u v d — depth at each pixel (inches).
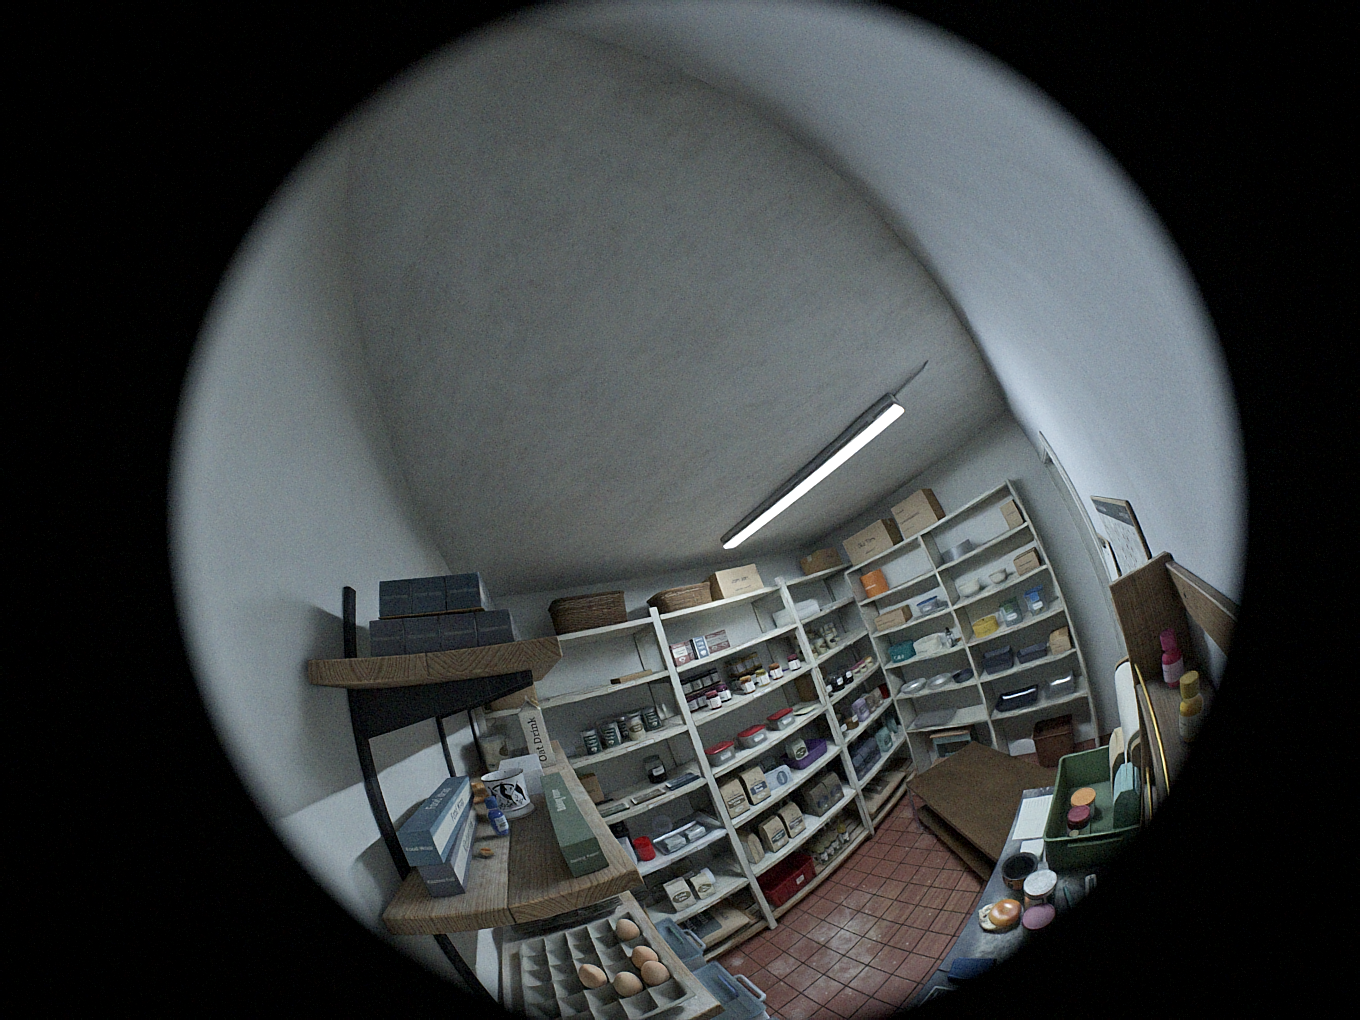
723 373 29.92
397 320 13.29
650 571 84.47
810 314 25.69
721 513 63.14
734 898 46.64
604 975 6.30
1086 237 2.53
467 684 14.06
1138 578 6.81
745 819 50.35
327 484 10.91
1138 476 6.84
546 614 69.77
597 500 43.60
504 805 15.10
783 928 34.37
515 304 16.86
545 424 27.89
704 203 14.82
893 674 90.98
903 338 31.35
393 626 10.77
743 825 56.92
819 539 122.22
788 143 11.62
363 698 10.12
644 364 25.94
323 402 9.74
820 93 4.95
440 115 4.77
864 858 50.16
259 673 3.75
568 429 29.67
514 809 15.24
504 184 9.90
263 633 4.58
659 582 88.88
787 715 72.65
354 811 5.57
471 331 16.98
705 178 13.26
